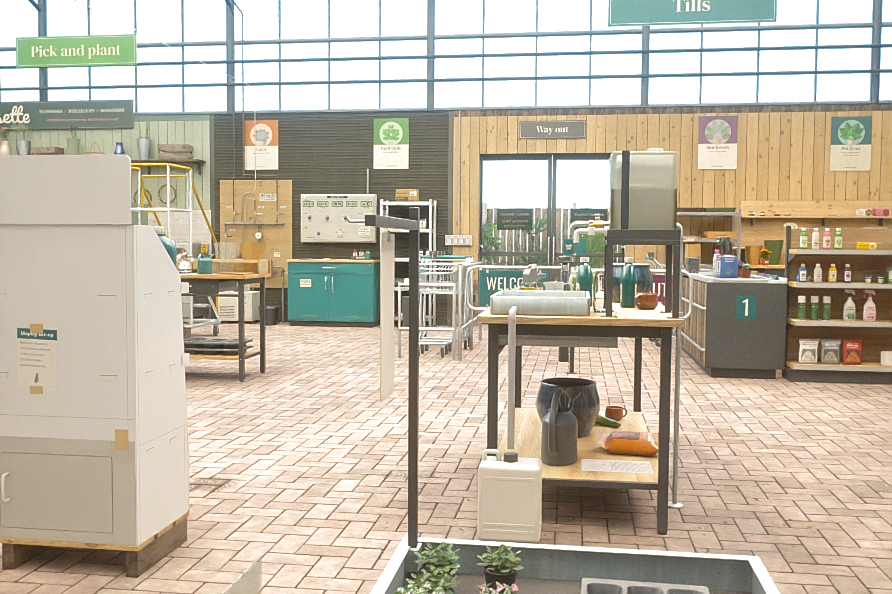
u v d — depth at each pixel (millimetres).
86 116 13199
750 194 11903
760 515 3810
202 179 13029
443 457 4826
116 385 3018
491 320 3552
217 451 4910
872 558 3296
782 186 11837
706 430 5557
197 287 7386
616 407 4864
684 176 12015
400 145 12551
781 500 4035
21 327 3058
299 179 12805
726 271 7902
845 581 3062
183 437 3379
